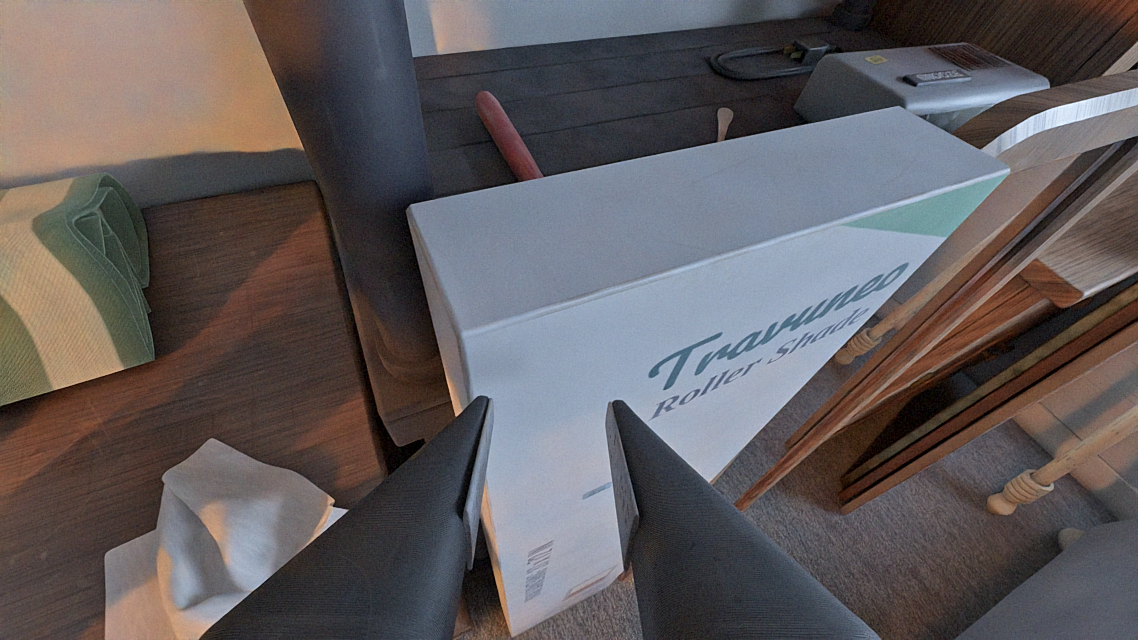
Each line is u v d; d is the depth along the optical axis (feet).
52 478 1.025
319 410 1.178
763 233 0.496
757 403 1.025
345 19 0.353
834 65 1.369
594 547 1.623
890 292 0.817
